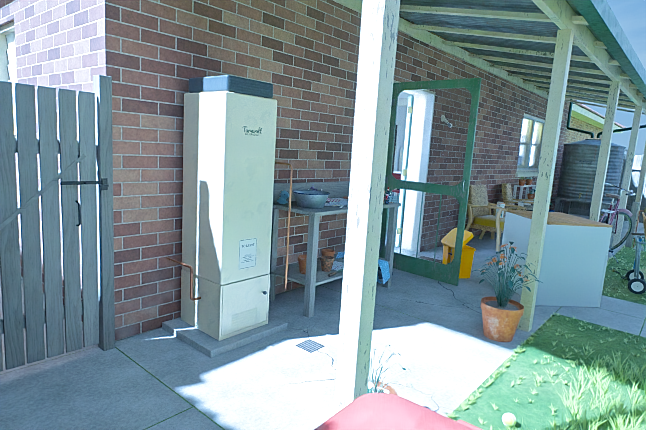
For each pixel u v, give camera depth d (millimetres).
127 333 2894
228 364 2631
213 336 2866
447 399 2407
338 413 742
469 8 3725
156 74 2784
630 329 3606
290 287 4042
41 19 3150
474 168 6897
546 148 3232
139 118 2743
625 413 2383
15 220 2261
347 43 4142
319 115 3995
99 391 2274
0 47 3996
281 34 3514
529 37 4043
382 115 1468
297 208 3423
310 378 2533
